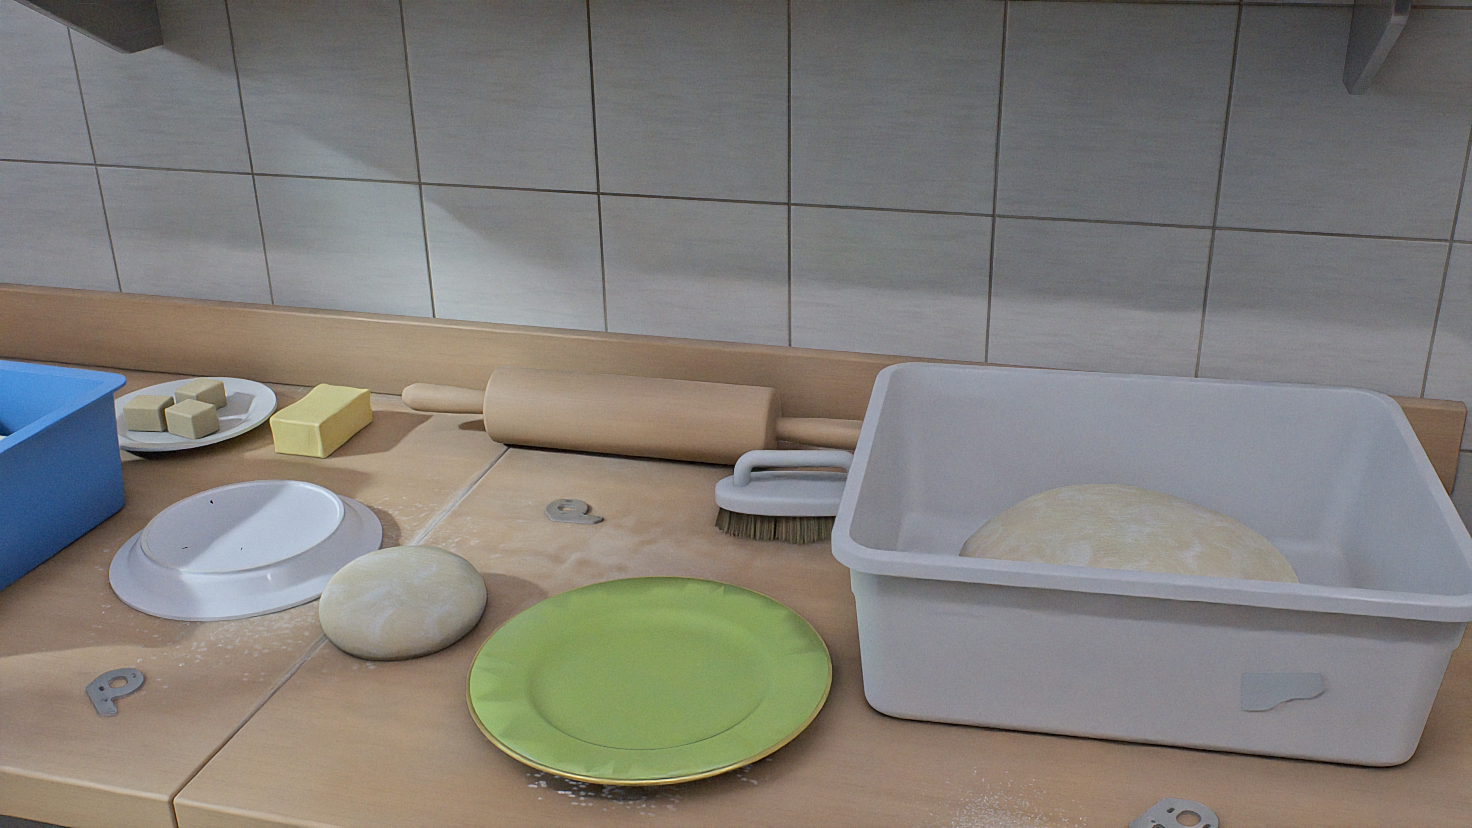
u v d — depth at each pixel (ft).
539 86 4.853
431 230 5.181
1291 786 3.238
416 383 5.005
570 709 3.514
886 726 3.468
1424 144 4.201
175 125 5.289
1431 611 3.004
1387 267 4.364
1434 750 3.345
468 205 5.102
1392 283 4.379
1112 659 3.265
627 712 3.498
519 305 5.207
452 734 3.471
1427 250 4.315
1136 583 3.111
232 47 5.104
